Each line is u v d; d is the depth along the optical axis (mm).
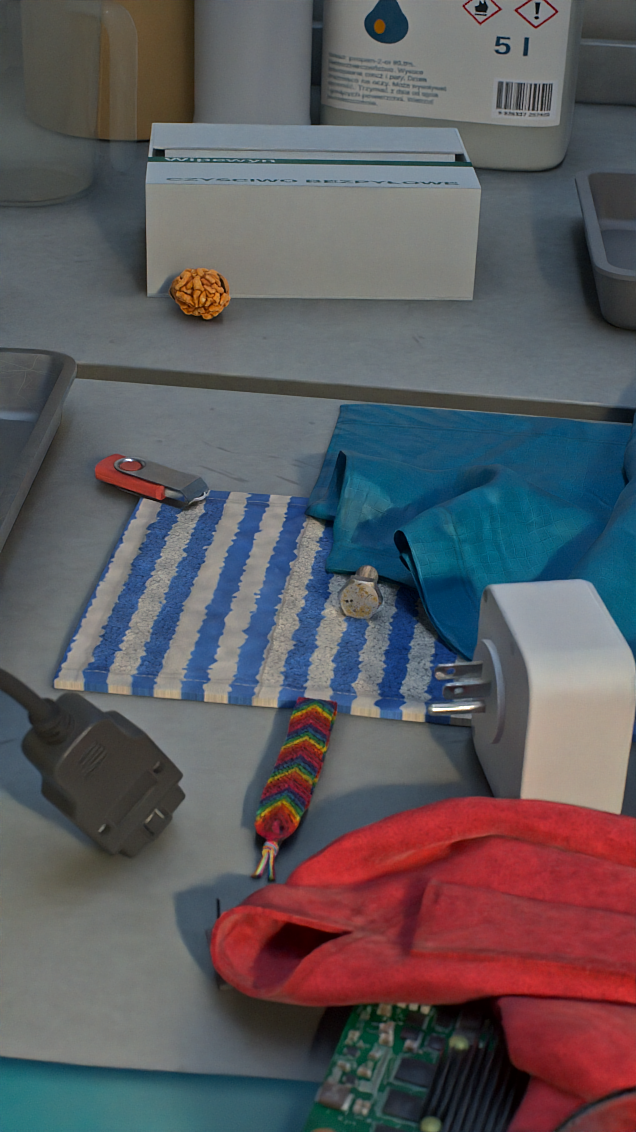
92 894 616
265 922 592
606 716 621
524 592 654
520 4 1260
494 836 610
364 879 611
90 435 923
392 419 945
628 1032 510
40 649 748
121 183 1273
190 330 1046
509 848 601
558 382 999
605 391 990
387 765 686
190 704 717
